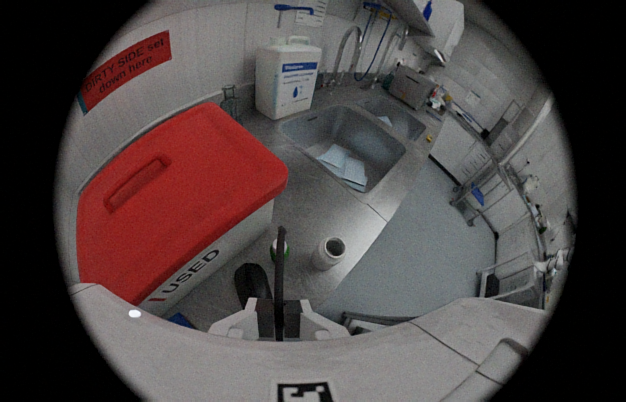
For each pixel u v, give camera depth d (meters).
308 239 0.342
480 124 1.623
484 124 1.563
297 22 0.368
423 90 0.806
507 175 1.219
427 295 1.174
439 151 2.082
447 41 0.606
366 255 1.297
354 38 0.587
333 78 0.673
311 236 0.347
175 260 0.127
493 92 1.132
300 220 0.361
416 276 1.261
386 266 1.273
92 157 0.156
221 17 0.211
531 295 0.496
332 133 0.833
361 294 1.123
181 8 0.106
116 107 0.164
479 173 1.707
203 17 0.176
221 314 0.231
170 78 0.257
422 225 1.572
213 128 0.237
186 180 0.178
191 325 0.201
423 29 0.590
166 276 0.124
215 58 0.316
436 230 1.578
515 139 0.967
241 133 0.234
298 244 0.333
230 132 0.232
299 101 0.542
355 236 0.365
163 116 0.321
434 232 1.558
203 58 0.288
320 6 0.338
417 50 1.074
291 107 0.539
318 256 0.267
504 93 0.974
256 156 0.214
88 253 0.074
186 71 0.281
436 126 0.912
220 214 0.164
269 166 0.209
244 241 0.274
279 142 0.477
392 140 0.647
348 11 0.411
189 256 0.142
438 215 1.704
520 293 0.688
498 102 1.153
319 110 0.632
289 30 0.386
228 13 0.212
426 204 1.749
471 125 1.662
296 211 0.371
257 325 0.067
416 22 0.517
